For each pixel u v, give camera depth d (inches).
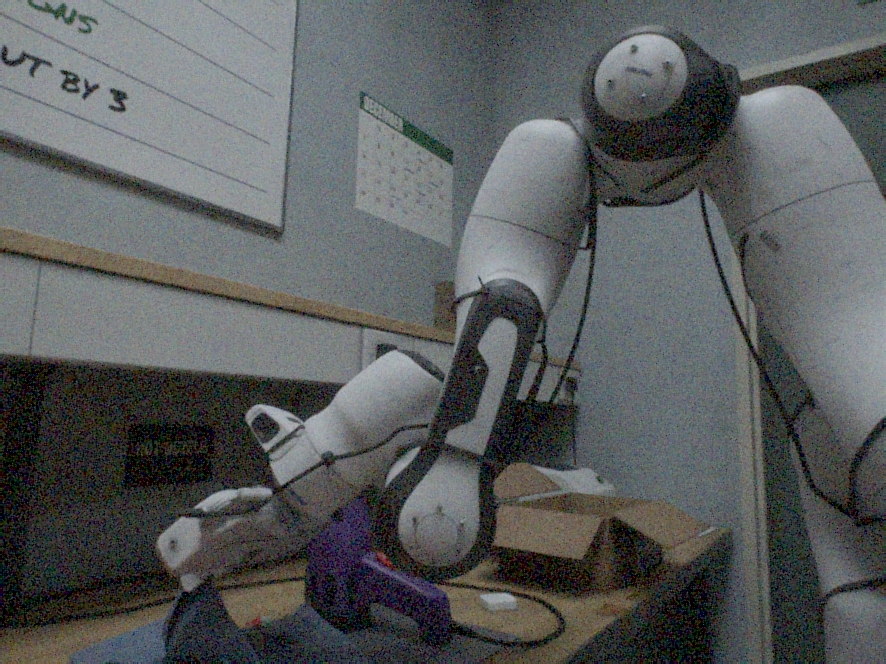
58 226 35.89
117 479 37.89
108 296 26.02
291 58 51.47
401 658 25.29
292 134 51.73
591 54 76.05
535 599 34.00
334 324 37.32
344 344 37.96
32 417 32.36
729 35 67.02
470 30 78.39
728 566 60.24
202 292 30.06
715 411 62.76
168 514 40.54
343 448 22.23
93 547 36.48
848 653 17.08
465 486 19.30
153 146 40.64
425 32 69.65
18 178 34.29
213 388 43.94
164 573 37.22
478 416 19.63
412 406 22.20
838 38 61.06
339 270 55.57
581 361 71.45
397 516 19.18
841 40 60.89
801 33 63.02
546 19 80.38
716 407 62.76
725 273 63.99
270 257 48.99
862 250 17.28
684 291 66.05
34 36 34.97
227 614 22.35
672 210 67.93
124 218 39.22
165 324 28.11
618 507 45.59
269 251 48.94
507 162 22.02
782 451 62.34
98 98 37.80
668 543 34.95
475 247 21.92
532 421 73.87
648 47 18.04
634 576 38.94
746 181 19.03
